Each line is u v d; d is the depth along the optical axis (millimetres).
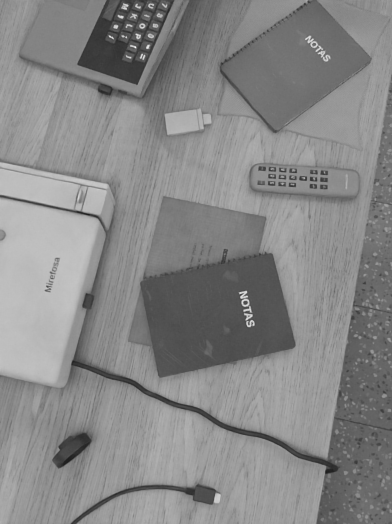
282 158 1101
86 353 1026
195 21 1164
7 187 995
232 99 1126
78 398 1010
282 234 1069
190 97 1129
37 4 1175
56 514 970
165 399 1002
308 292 1046
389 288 1812
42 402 1009
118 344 1029
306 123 1114
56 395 1011
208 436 994
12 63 1148
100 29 1144
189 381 1014
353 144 1104
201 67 1142
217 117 1120
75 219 982
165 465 985
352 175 1074
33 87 1136
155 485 975
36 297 954
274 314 1022
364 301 1804
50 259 967
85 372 1019
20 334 941
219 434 995
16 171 1003
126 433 997
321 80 1119
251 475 980
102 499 974
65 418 1003
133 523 966
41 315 947
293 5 1169
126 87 1117
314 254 1060
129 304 1044
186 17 1166
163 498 974
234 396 1008
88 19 1149
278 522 964
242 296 1029
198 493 964
